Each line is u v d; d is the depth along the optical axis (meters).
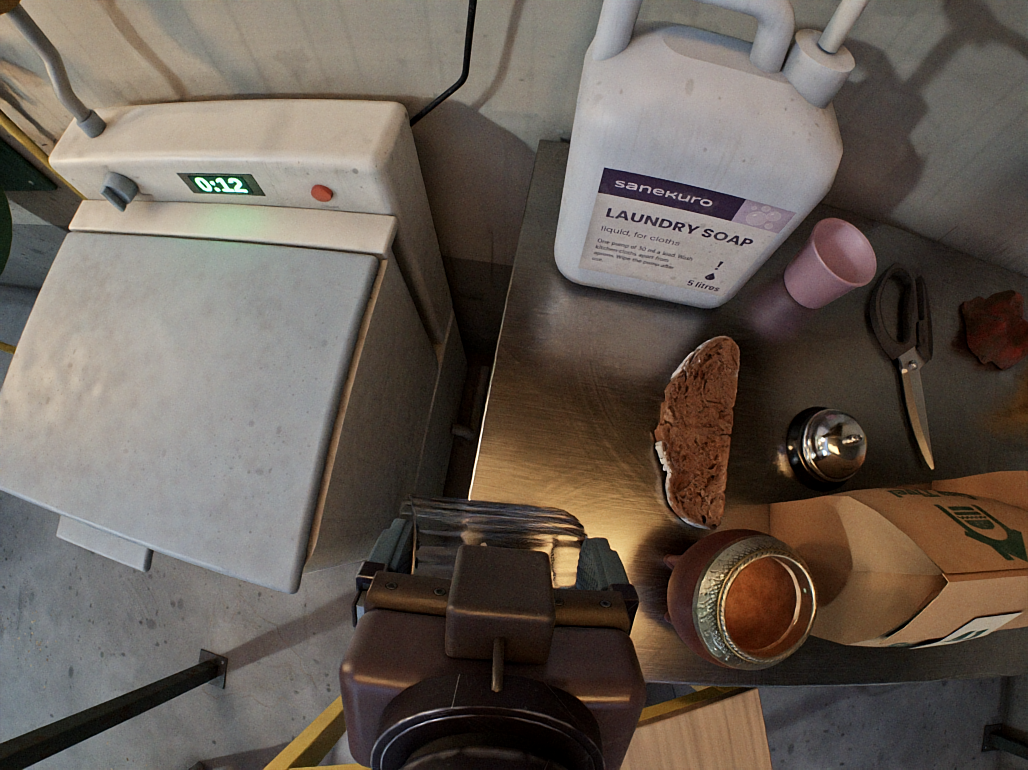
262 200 0.487
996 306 0.442
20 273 1.183
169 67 0.440
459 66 0.439
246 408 0.428
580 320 0.443
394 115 0.436
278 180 0.449
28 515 1.118
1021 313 0.449
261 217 0.490
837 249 0.434
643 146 0.265
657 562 0.387
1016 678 1.062
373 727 0.124
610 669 0.132
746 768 0.384
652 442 0.415
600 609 0.162
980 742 1.034
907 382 0.434
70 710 0.972
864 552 0.282
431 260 0.682
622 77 0.248
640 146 0.265
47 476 0.396
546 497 0.399
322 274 0.469
